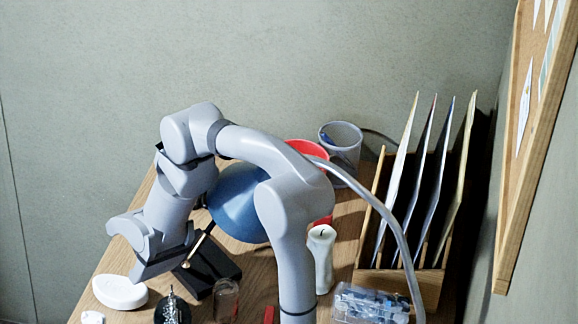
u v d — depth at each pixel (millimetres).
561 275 662
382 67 1779
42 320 2463
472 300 1443
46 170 2132
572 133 732
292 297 1166
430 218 1497
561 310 636
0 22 1908
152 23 1831
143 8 1815
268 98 1879
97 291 1558
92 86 1957
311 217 1097
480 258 1436
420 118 1830
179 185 1301
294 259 1130
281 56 1813
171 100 1935
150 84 1921
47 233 2257
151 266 1426
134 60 1894
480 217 1603
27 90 2001
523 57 1204
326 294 1615
